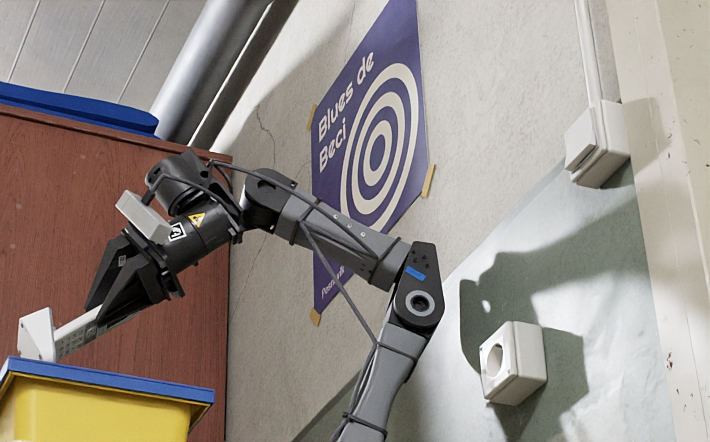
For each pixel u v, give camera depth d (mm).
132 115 2958
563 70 1729
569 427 1547
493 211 1824
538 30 1812
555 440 1569
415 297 1803
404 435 1932
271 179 1801
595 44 1669
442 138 2020
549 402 1597
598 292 1550
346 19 2510
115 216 2764
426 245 1848
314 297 2362
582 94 1673
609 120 1555
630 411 1446
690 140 1461
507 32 1895
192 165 1862
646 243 1475
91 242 2711
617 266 1525
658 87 1516
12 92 2870
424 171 2049
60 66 3238
